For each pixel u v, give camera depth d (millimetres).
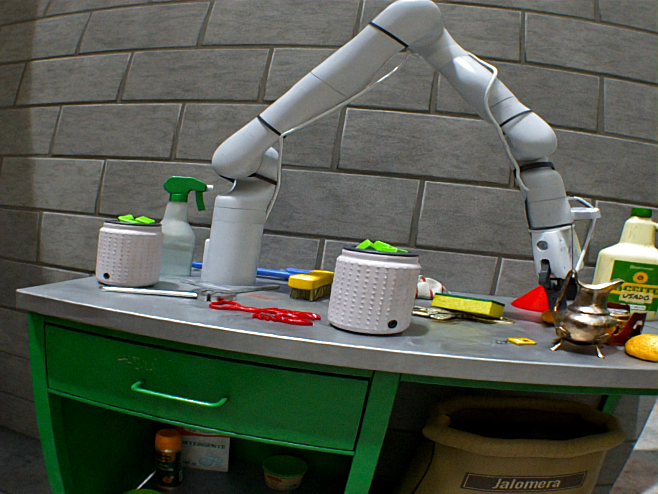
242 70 1064
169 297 667
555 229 663
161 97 1097
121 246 680
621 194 955
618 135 948
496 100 645
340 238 1058
